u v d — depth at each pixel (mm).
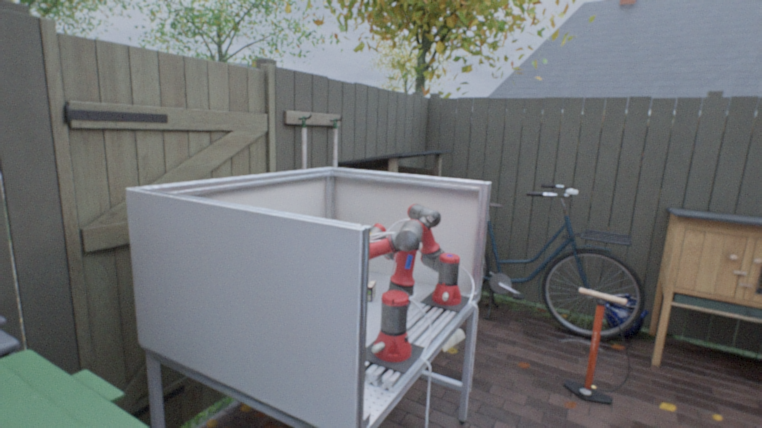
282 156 2339
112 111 1543
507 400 2376
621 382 2593
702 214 2666
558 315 3239
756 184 2811
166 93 1732
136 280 1433
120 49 1556
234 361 1241
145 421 1852
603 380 2607
